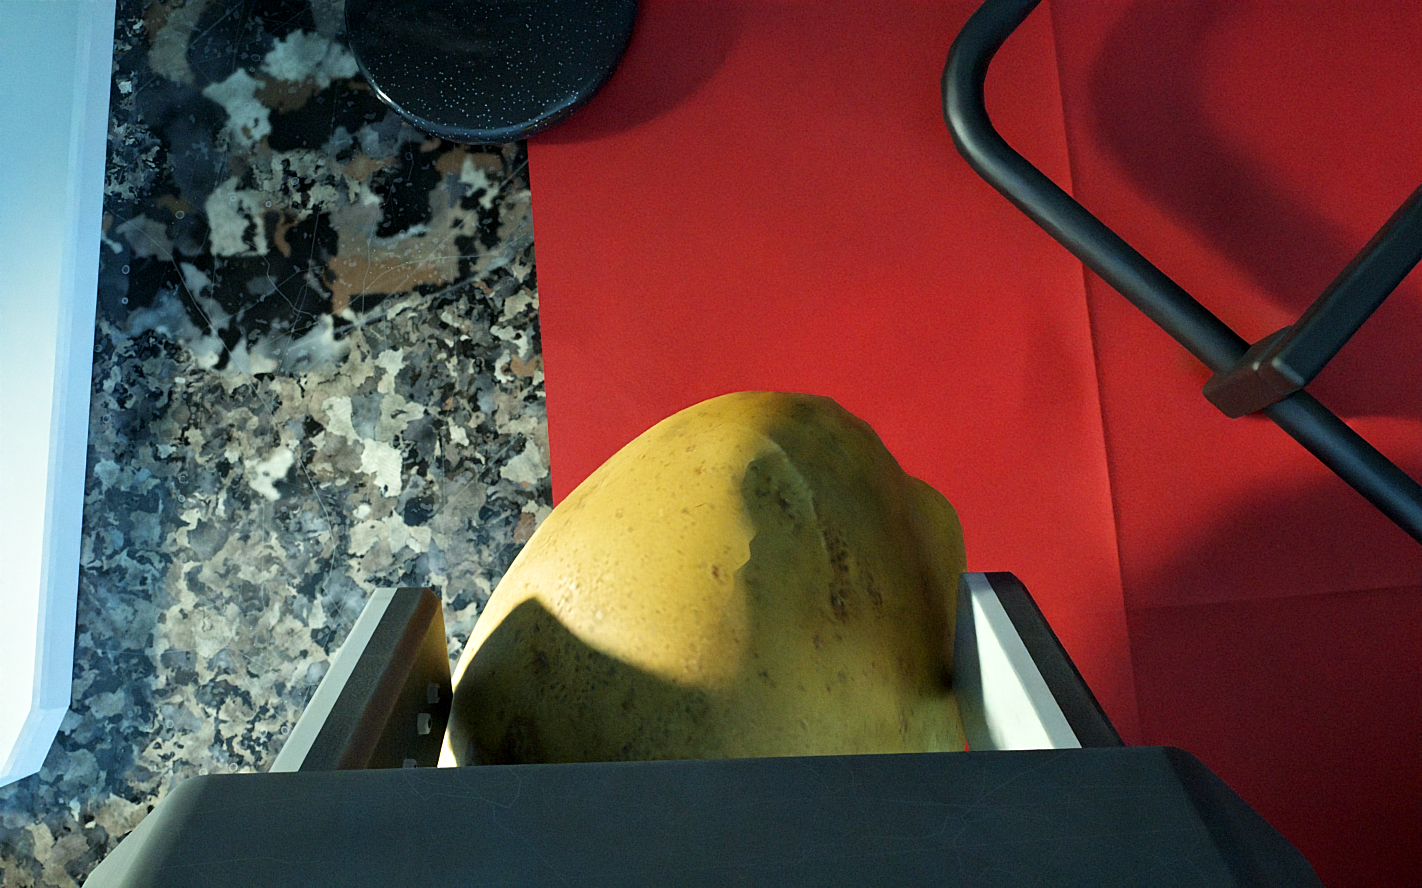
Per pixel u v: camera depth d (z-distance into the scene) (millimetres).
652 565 166
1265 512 256
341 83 284
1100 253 246
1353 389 257
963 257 267
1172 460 258
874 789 107
